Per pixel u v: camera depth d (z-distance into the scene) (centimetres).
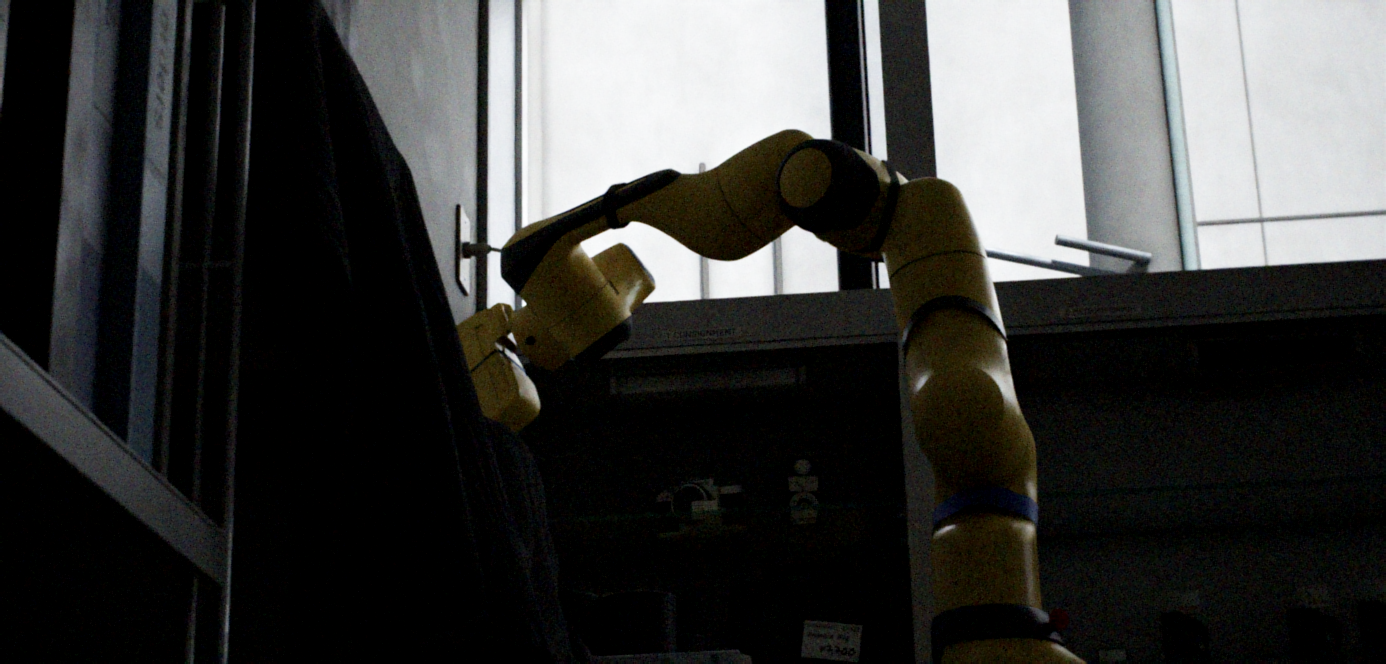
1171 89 567.7
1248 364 347.9
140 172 91.9
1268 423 364.6
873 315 344.9
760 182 264.5
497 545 122.6
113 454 82.6
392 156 131.0
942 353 242.0
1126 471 364.4
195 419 97.7
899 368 341.6
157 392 94.6
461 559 109.3
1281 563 357.1
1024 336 343.8
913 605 329.7
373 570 108.9
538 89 746.7
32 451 83.7
